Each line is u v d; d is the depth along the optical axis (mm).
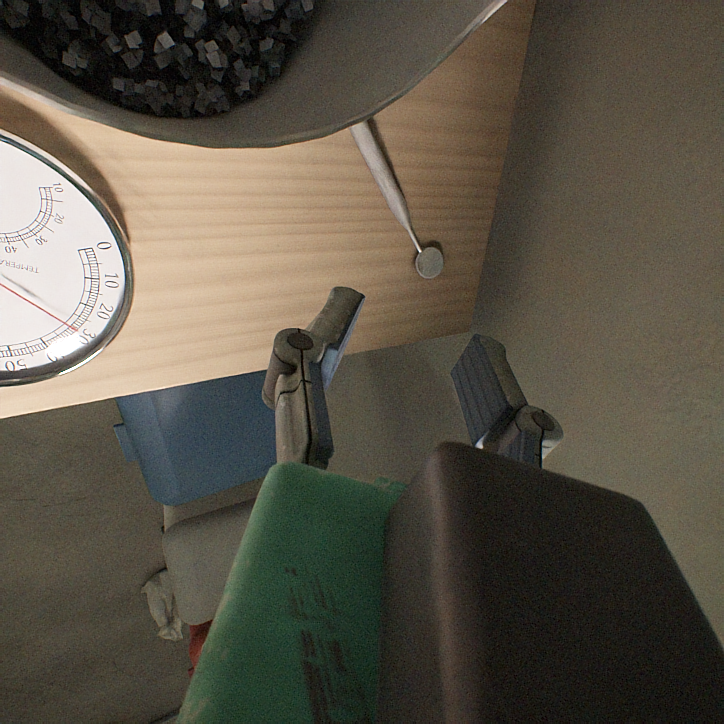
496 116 280
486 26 249
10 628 1327
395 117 248
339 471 872
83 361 216
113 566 1403
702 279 228
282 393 106
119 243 199
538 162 309
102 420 1153
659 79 230
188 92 153
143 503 1342
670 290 243
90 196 186
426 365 497
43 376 211
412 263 304
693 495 251
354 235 272
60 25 139
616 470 294
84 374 234
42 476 1147
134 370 246
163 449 660
